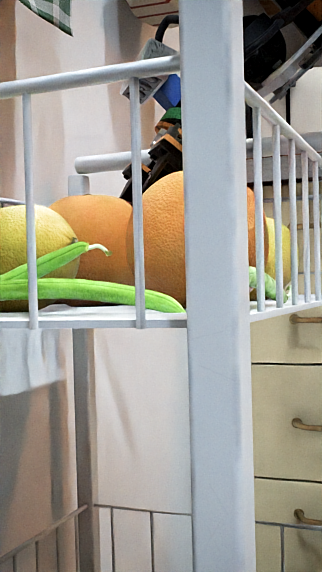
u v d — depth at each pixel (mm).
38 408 699
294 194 357
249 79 584
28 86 257
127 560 887
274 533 1100
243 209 228
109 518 842
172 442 1040
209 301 223
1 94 262
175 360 1057
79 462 722
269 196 1086
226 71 219
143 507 937
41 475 702
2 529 639
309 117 1242
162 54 540
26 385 680
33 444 689
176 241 335
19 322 271
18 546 608
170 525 1027
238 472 222
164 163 510
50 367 722
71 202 423
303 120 1245
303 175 390
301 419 1079
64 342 749
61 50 753
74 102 778
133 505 907
